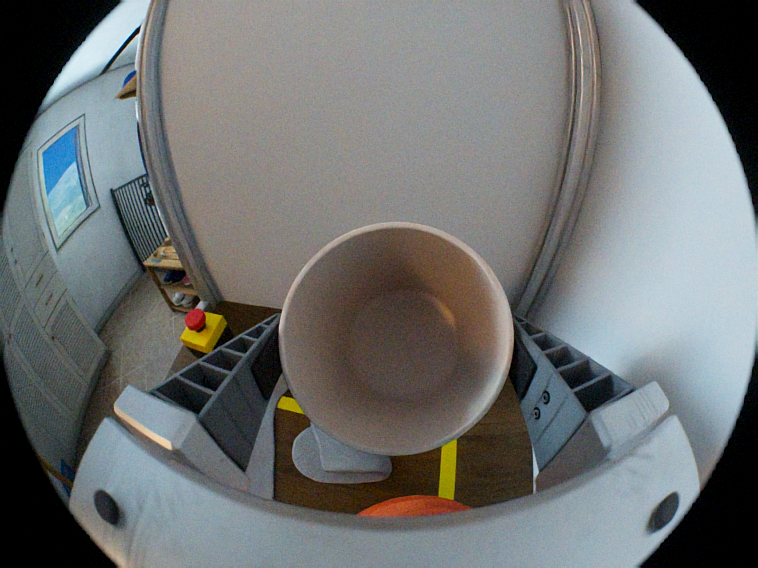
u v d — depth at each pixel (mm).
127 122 1104
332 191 295
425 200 288
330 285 112
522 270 330
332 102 221
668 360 78
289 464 258
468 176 259
